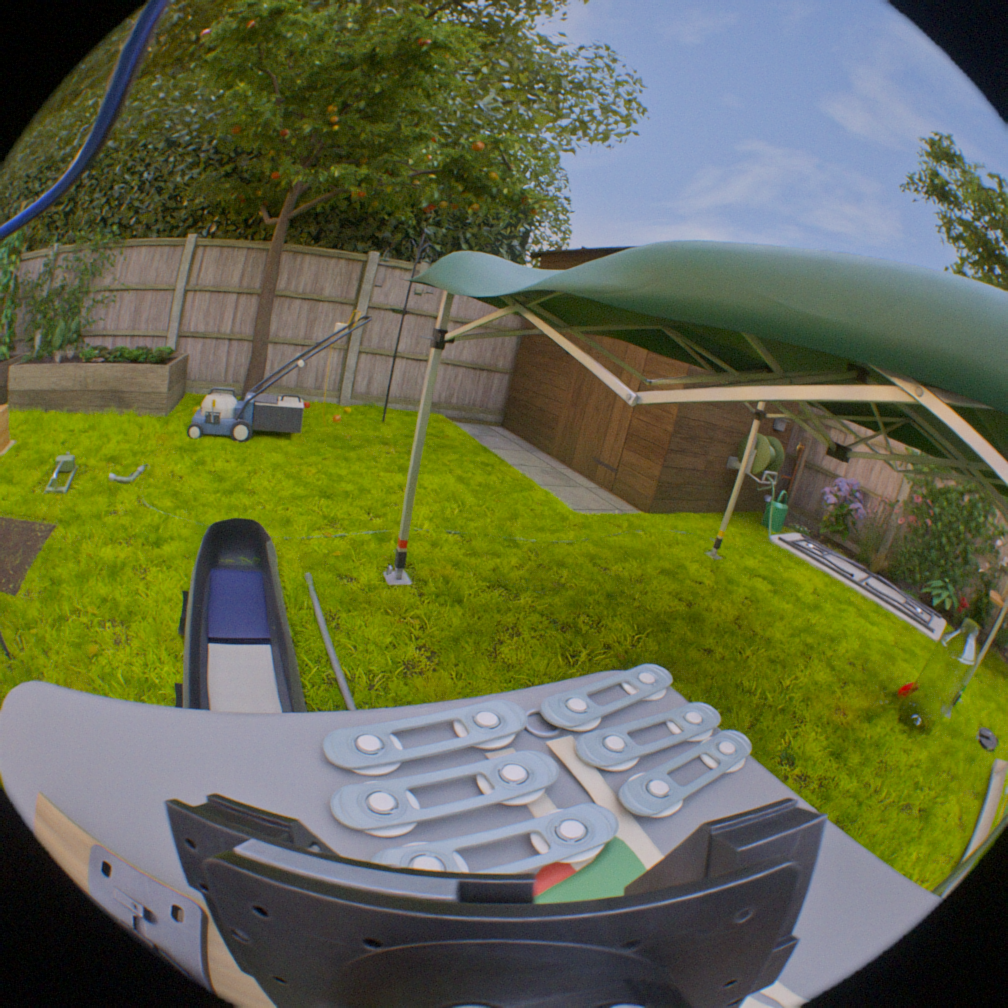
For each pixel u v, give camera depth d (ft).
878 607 8.122
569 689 1.233
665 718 1.117
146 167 10.146
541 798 0.832
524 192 10.663
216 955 0.188
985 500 7.737
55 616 2.783
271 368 13.785
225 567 5.111
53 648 2.426
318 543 6.339
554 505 10.263
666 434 10.866
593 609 6.408
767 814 0.249
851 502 11.684
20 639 2.102
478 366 17.142
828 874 0.527
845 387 1.527
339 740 0.837
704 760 0.982
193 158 10.369
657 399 2.471
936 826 1.916
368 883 0.166
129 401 8.931
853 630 6.948
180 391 11.249
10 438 5.330
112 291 9.555
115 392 8.612
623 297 2.482
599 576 7.578
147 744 0.597
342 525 7.208
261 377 12.163
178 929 0.187
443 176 10.694
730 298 1.897
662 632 6.181
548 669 4.937
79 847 0.190
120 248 9.321
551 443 14.908
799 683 5.211
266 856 0.165
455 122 15.445
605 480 12.649
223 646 3.663
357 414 14.385
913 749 3.464
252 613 4.289
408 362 15.979
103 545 4.289
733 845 0.213
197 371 12.487
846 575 9.273
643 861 0.671
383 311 14.909
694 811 0.817
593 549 8.448
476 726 0.975
